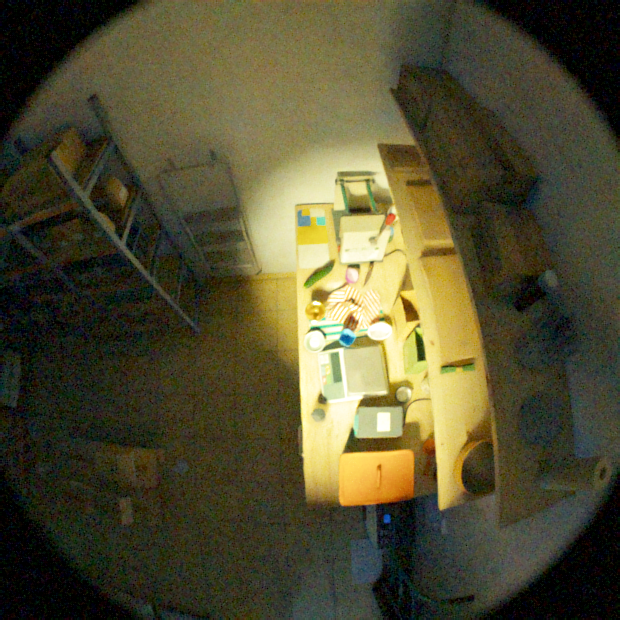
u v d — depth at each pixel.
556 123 0.477
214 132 1.305
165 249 2.159
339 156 1.513
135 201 1.470
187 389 2.300
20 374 2.195
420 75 0.844
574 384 0.539
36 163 0.857
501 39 0.529
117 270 1.592
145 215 1.789
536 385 0.571
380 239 1.448
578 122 0.399
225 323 2.510
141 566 1.657
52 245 1.294
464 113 0.691
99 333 2.414
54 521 1.717
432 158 0.834
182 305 2.453
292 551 1.791
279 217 1.956
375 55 0.959
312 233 1.734
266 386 2.304
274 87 1.109
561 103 0.429
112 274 1.636
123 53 0.782
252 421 2.201
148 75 0.929
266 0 0.706
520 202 0.688
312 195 1.786
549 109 0.481
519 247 0.586
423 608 1.219
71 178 0.898
